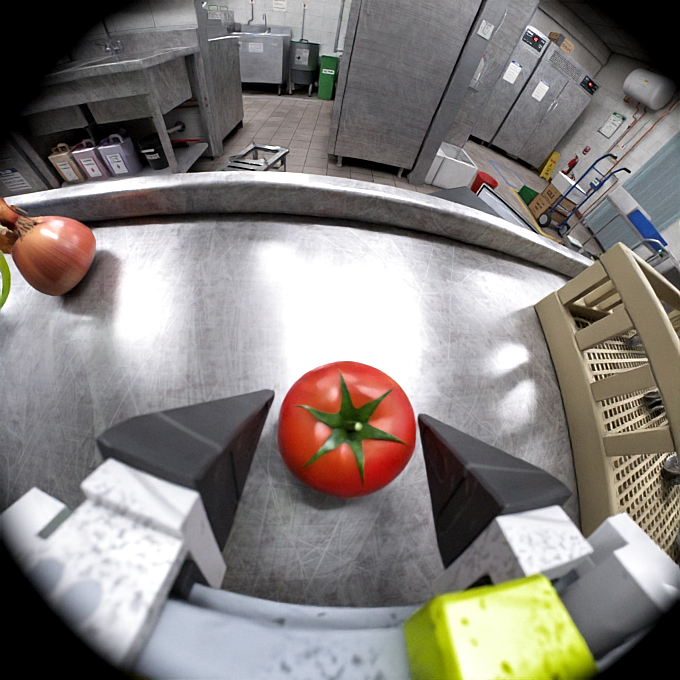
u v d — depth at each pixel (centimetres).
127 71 51.3
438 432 7.9
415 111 129.0
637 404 17.2
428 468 7.7
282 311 14.0
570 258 21.8
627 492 12.3
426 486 11.5
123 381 9.9
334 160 179.9
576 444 14.0
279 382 12.2
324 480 7.3
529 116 259.0
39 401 7.6
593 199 280.9
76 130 85.8
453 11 67.3
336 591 8.3
